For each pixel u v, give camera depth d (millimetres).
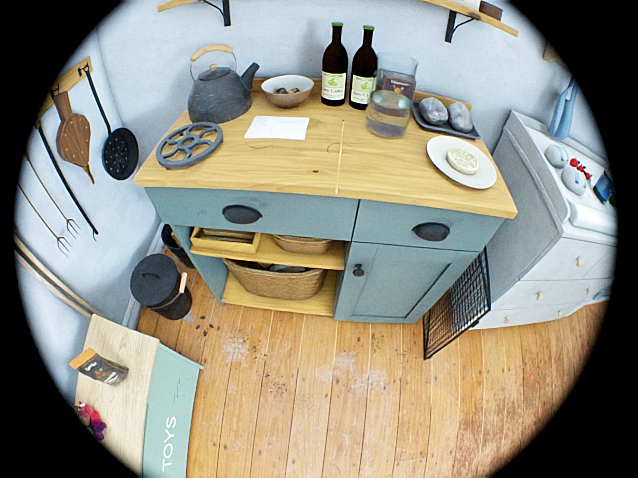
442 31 582
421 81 747
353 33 649
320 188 550
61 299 619
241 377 1076
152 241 1351
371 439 906
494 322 1015
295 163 585
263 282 1077
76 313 727
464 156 594
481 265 684
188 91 838
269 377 1085
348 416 980
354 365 1127
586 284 710
